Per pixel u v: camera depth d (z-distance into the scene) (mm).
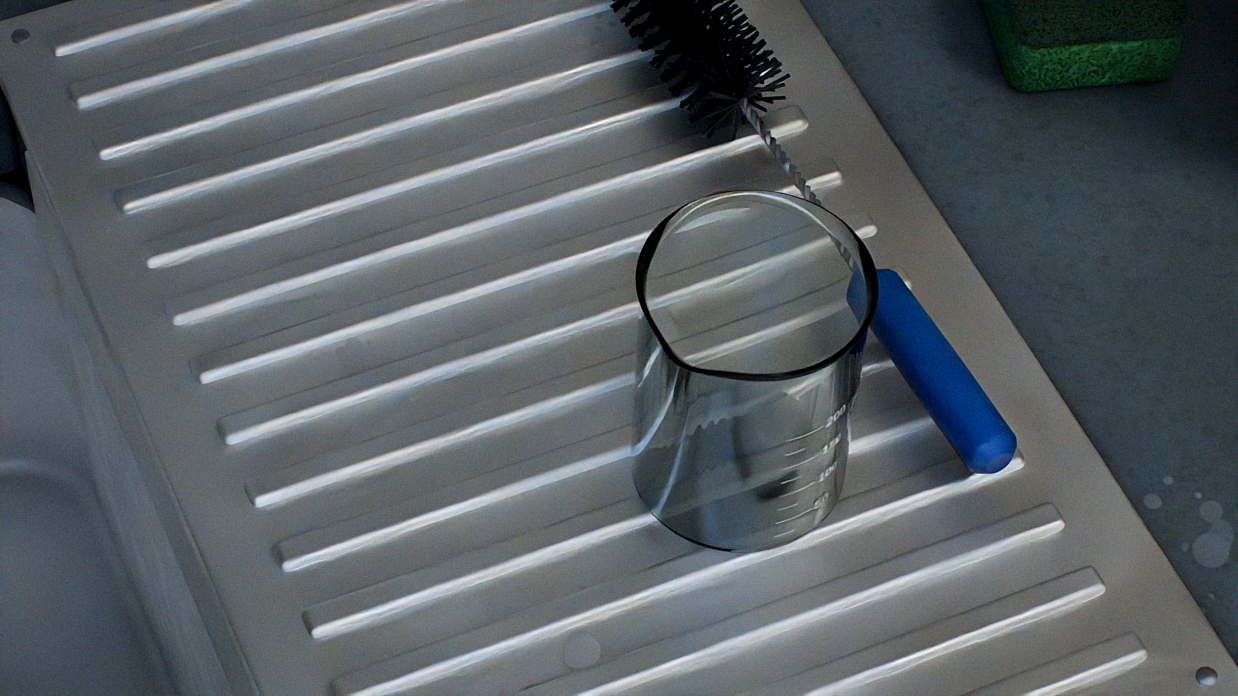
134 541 1134
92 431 1154
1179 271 1045
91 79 1072
